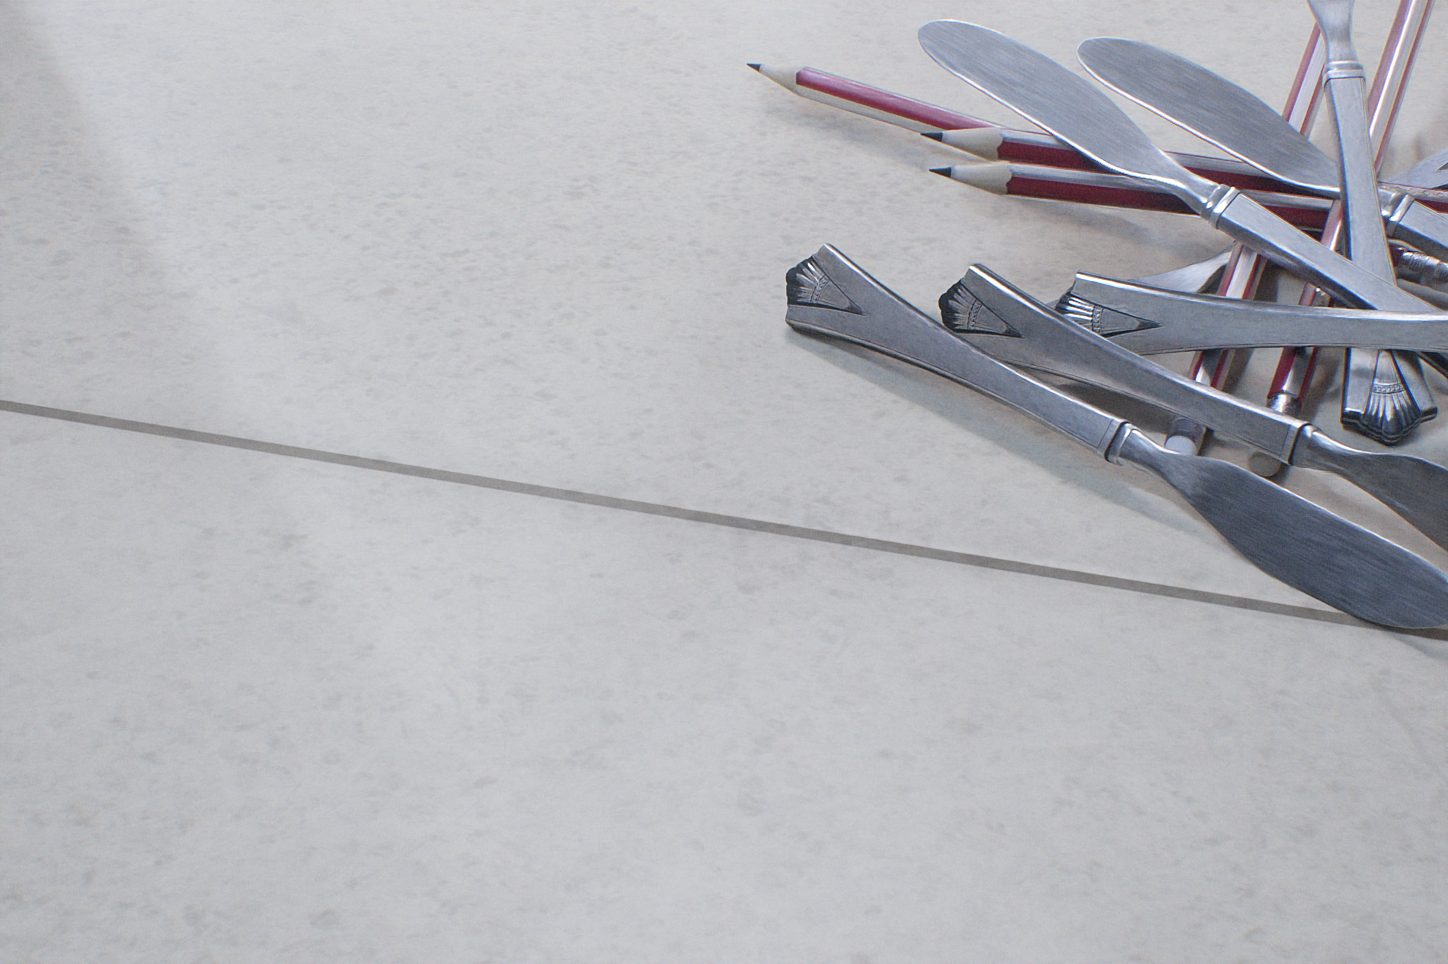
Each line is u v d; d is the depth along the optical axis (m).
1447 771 0.496
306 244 0.639
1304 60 0.683
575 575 0.533
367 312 0.614
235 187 0.661
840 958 0.447
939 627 0.525
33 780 0.475
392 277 0.628
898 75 0.732
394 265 0.632
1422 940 0.458
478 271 0.632
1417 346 0.578
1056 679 0.513
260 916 0.449
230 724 0.490
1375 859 0.474
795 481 0.565
